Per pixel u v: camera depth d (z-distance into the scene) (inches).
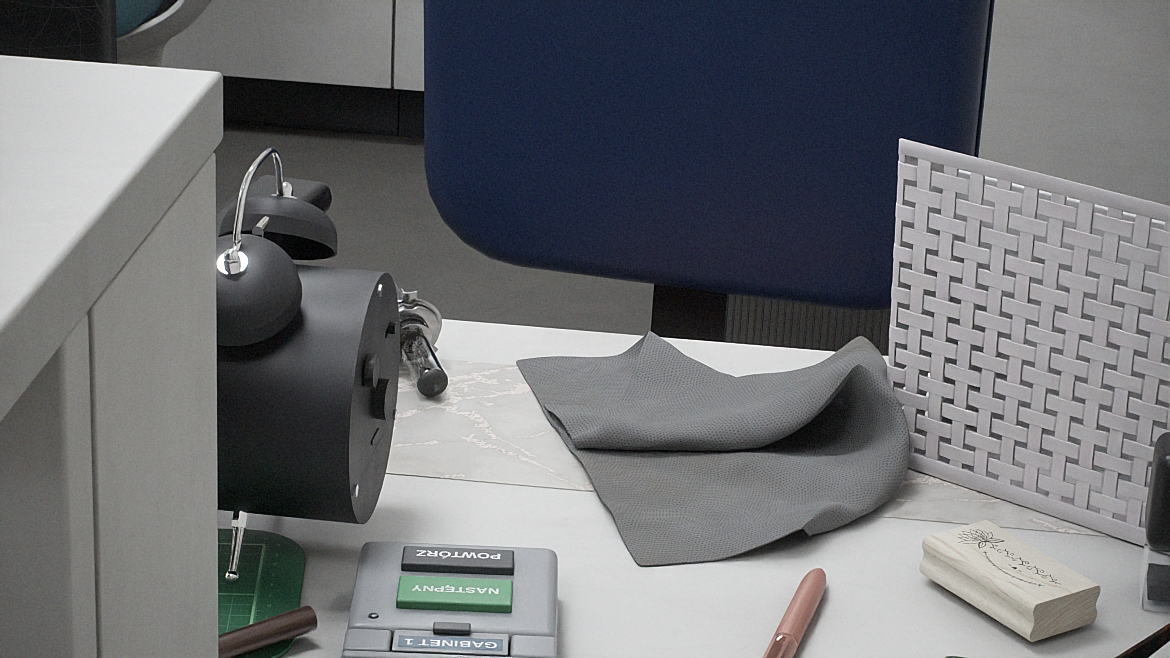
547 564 44.88
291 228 46.00
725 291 78.22
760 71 74.32
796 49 73.73
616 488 50.02
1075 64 104.79
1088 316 50.68
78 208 27.81
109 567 29.35
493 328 57.89
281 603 45.01
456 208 78.90
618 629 44.92
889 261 76.11
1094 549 48.83
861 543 48.58
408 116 166.14
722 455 51.40
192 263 32.22
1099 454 48.91
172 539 32.37
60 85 32.05
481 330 57.74
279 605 44.94
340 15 161.22
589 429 51.81
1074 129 105.80
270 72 163.07
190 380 32.64
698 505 49.62
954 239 52.08
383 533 47.97
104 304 28.18
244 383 44.15
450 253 146.55
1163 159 105.89
